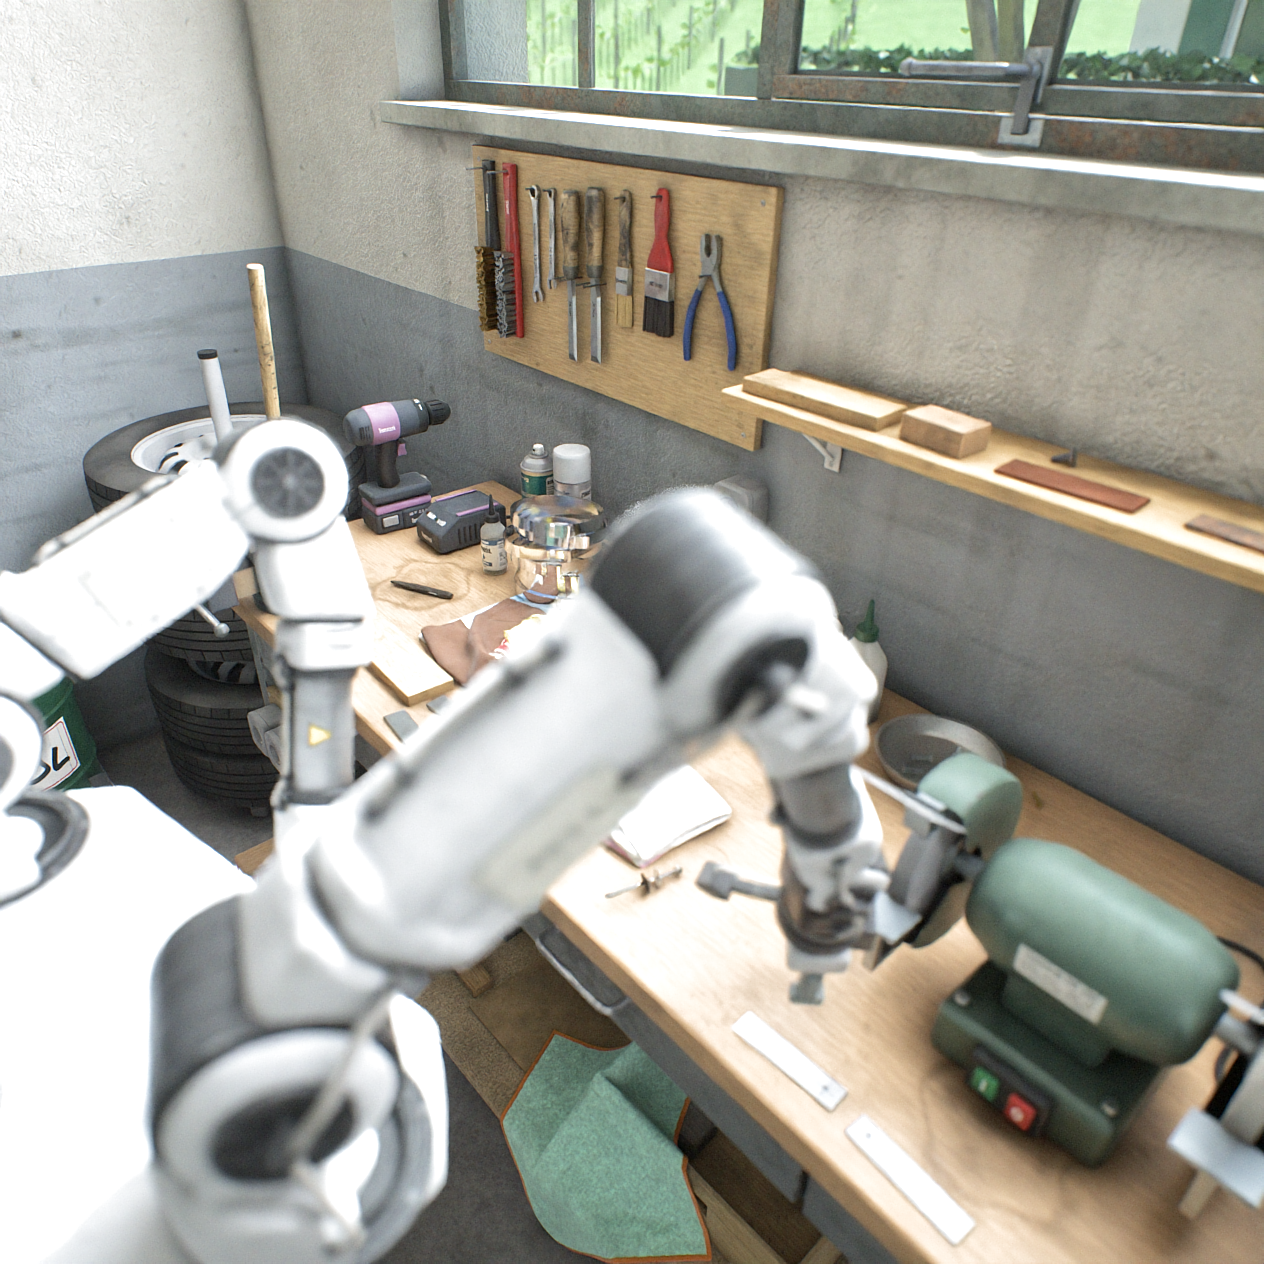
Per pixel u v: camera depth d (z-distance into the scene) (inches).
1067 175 36.32
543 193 60.30
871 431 42.46
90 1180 18.76
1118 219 36.67
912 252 43.50
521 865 15.49
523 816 14.87
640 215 54.57
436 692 51.40
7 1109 19.97
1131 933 28.43
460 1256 60.31
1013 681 47.21
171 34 80.30
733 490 54.64
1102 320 38.41
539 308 64.62
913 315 44.56
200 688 86.27
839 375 48.84
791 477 53.76
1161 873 41.26
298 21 77.02
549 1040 66.16
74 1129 19.63
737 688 15.18
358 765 93.85
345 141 77.85
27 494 87.17
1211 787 41.41
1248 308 34.50
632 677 14.87
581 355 62.92
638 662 14.93
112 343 86.81
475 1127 67.50
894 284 44.74
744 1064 33.16
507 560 63.75
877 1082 32.67
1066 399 40.59
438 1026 67.25
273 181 90.26
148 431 85.16
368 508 68.13
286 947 15.02
